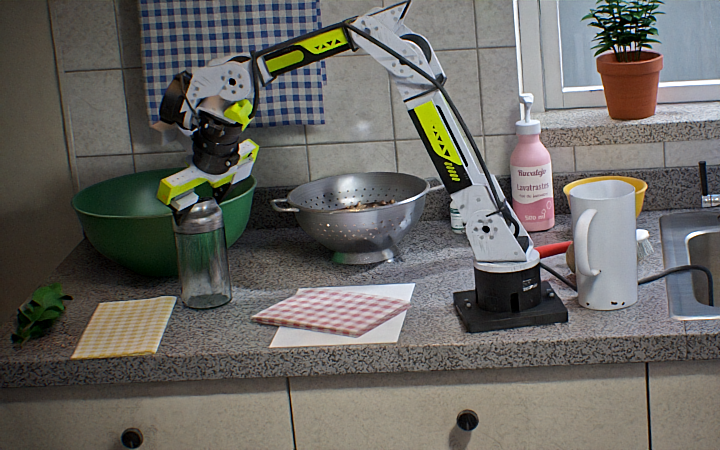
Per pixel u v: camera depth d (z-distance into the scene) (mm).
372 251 2810
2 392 2531
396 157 3014
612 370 2460
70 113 3031
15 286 3130
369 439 2513
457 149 2526
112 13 2978
